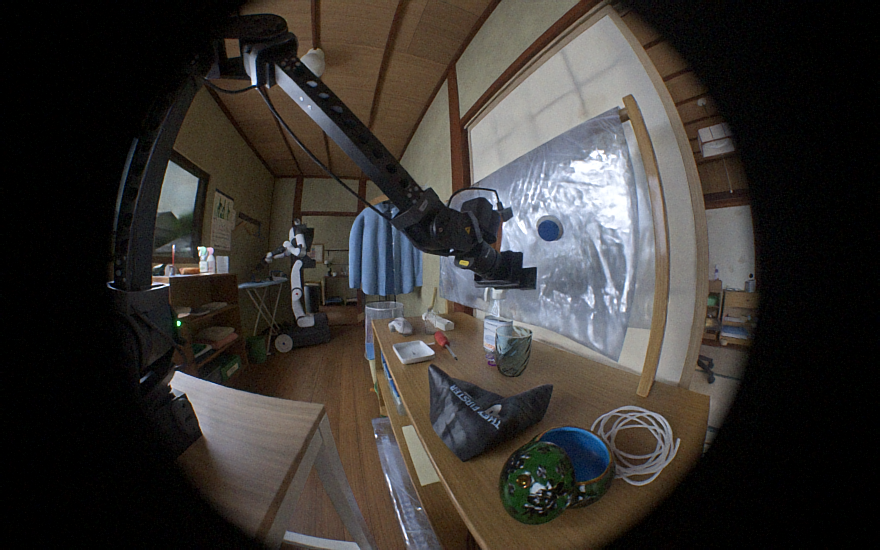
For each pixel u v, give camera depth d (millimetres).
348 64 971
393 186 247
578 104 422
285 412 219
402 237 1645
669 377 245
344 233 4978
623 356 363
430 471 341
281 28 113
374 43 831
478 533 91
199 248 1004
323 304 4403
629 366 343
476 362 467
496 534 88
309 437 189
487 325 515
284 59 144
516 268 372
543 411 236
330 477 224
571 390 300
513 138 708
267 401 231
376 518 415
